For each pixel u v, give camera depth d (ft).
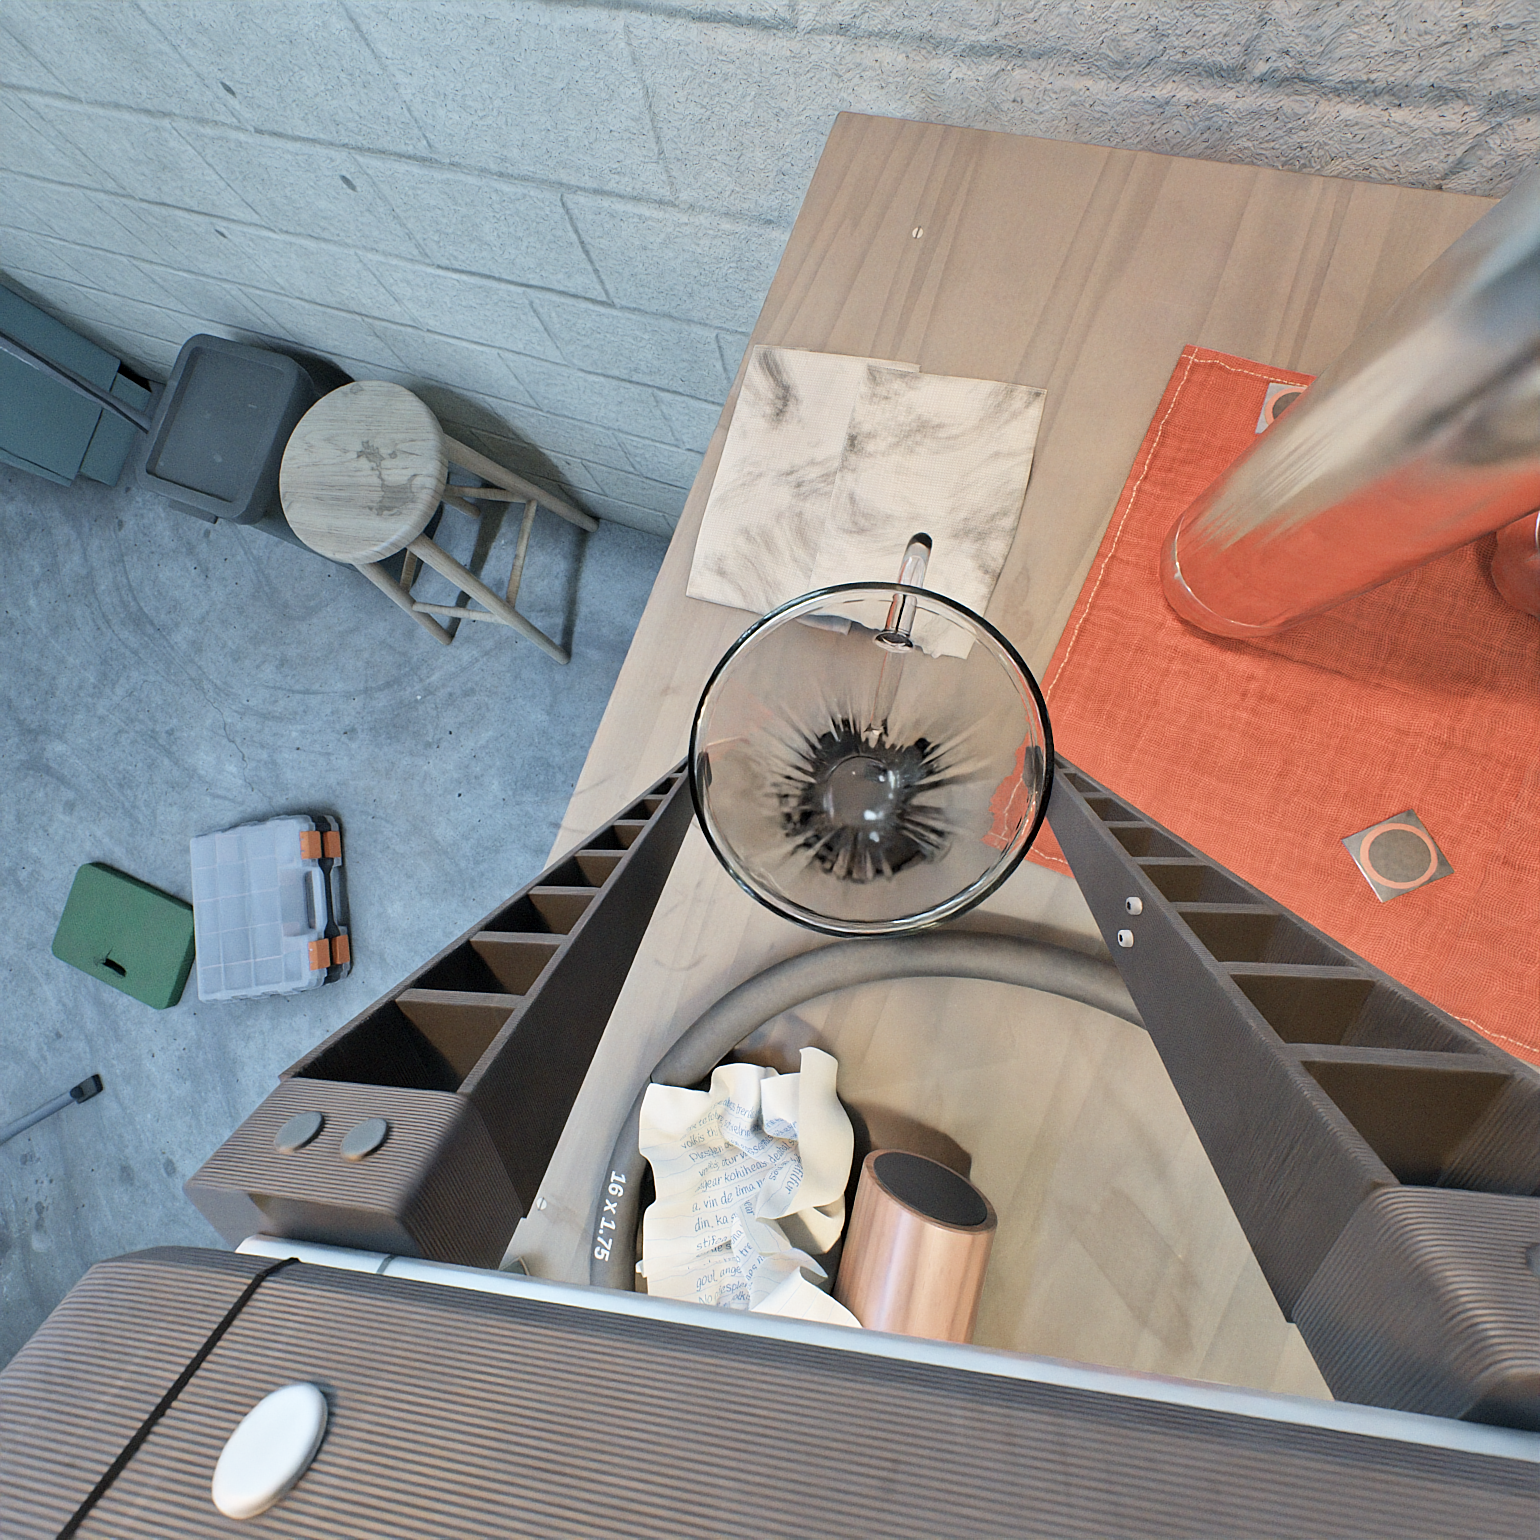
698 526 1.080
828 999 0.974
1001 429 0.990
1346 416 0.544
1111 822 0.360
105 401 4.493
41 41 1.973
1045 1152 0.898
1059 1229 0.887
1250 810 0.879
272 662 4.857
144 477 3.461
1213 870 0.307
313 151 1.991
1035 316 0.996
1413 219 0.901
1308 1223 0.188
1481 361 0.439
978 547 0.982
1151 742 0.911
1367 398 0.522
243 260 2.812
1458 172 1.042
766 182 1.518
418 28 1.473
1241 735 0.889
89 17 1.809
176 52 1.813
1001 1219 0.903
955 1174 0.890
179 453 3.477
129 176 2.511
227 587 5.002
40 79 2.148
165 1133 4.704
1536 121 0.955
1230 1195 0.228
